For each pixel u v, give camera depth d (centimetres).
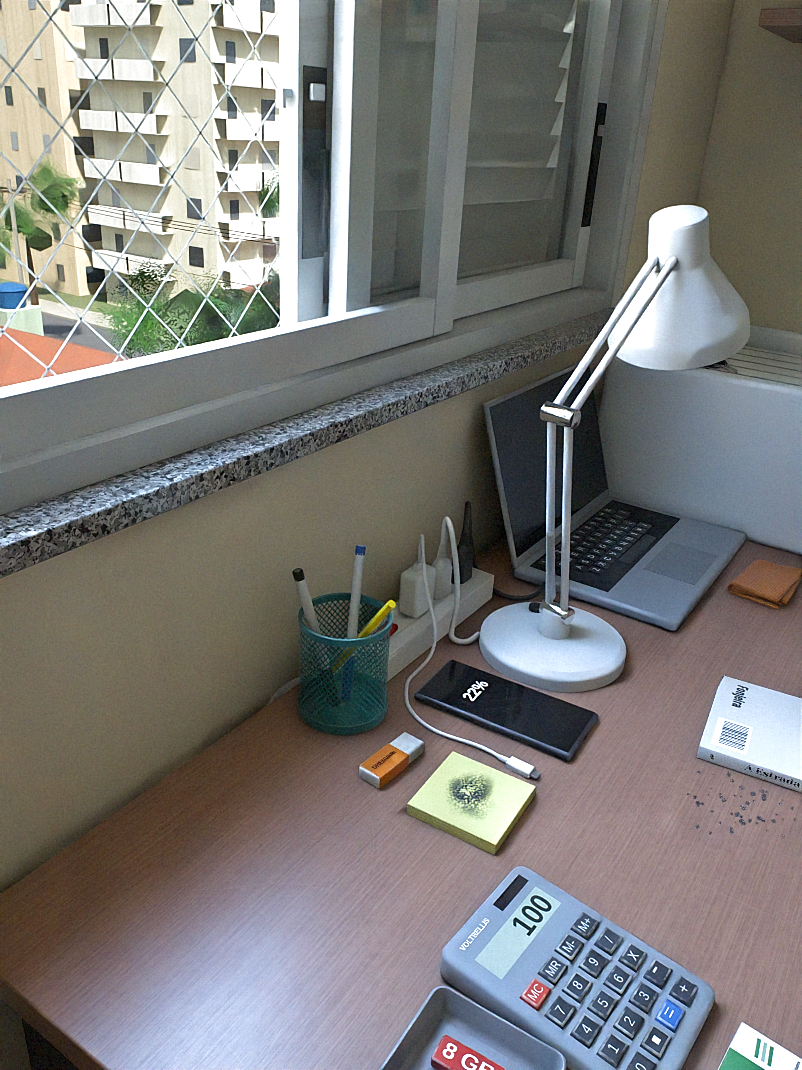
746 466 114.0
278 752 73.2
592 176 120.7
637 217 126.9
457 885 61.4
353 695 74.2
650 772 73.5
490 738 76.5
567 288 126.2
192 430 65.7
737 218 145.3
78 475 58.1
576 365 117.3
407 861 63.2
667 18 115.5
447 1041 49.6
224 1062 49.1
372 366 83.3
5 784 58.7
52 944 55.3
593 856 64.6
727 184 144.5
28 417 54.8
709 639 93.7
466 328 99.2
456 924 58.4
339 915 58.6
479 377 94.3
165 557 65.3
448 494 101.4
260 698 81.0
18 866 61.8
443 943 57.0
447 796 68.1
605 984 53.1
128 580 62.8
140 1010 51.6
